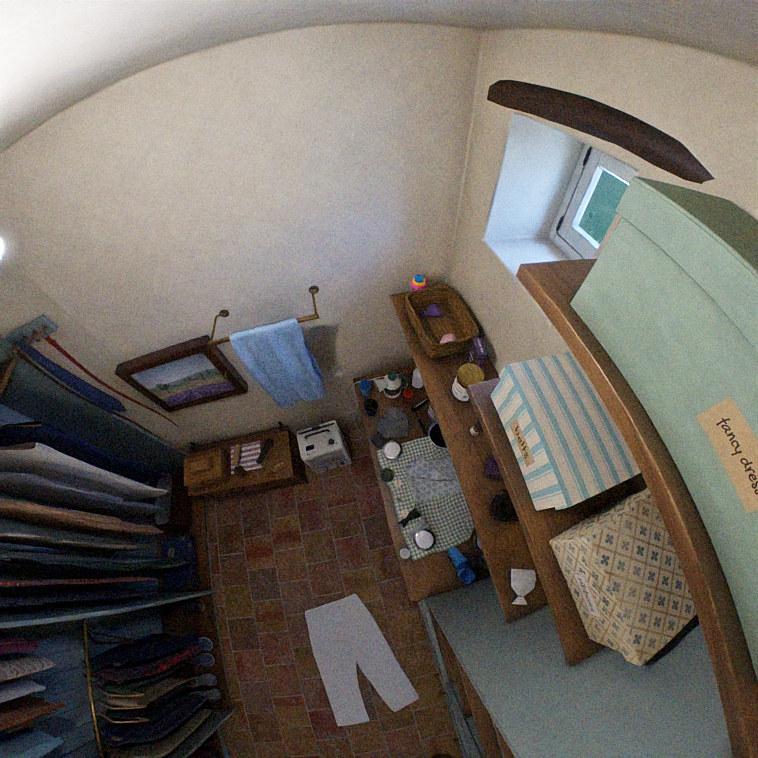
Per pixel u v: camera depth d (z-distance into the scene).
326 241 0.927
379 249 1.012
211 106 0.467
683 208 0.126
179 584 1.639
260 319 1.153
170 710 0.958
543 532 0.441
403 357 1.699
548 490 0.408
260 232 0.824
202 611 1.653
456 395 0.918
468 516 1.299
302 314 1.199
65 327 0.803
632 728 0.147
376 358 1.637
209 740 1.091
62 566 0.819
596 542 0.313
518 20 0.275
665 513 0.177
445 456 1.462
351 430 2.489
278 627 1.676
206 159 0.576
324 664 1.538
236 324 1.134
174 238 0.732
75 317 0.793
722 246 0.109
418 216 0.922
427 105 0.593
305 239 0.897
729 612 0.113
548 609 0.578
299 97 0.515
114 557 1.423
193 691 1.311
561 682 0.289
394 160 0.727
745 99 0.113
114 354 1.022
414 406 1.617
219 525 2.069
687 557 0.151
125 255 0.704
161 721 0.833
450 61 0.490
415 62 0.487
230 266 0.895
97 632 1.024
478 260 0.913
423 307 1.154
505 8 0.223
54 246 0.559
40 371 0.841
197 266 0.848
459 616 0.767
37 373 0.869
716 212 0.137
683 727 0.111
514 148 0.580
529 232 0.845
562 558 0.395
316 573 1.895
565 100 0.346
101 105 0.350
